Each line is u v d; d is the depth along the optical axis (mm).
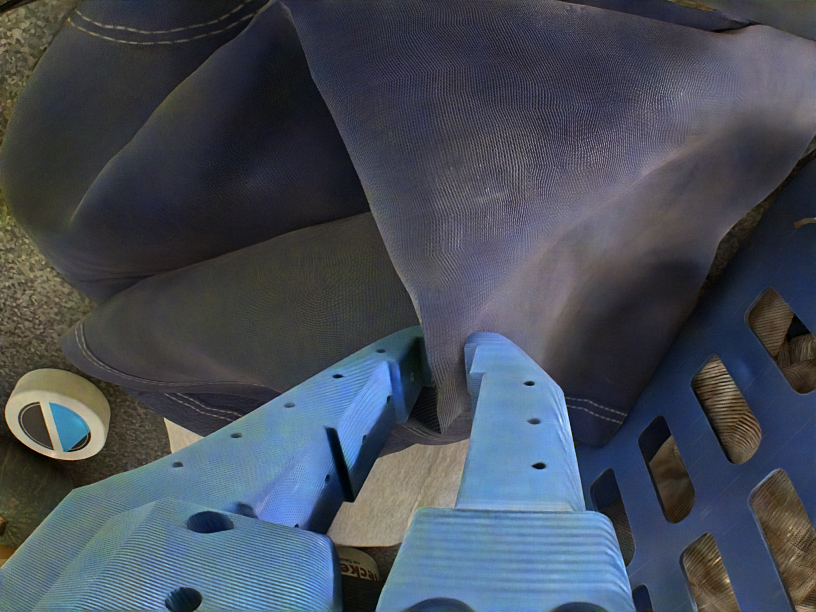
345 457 94
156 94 166
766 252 257
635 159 123
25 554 60
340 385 100
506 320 132
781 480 230
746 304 258
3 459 262
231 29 152
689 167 170
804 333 288
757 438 224
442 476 329
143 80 162
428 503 345
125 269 191
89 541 63
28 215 166
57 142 172
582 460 332
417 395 117
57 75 160
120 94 166
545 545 53
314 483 89
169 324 171
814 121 162
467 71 112
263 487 77
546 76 113
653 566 240
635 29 120
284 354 144
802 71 138
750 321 259
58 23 184
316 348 140
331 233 171
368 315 143
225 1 143
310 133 161
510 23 117
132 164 152
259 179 164
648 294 254
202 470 81
